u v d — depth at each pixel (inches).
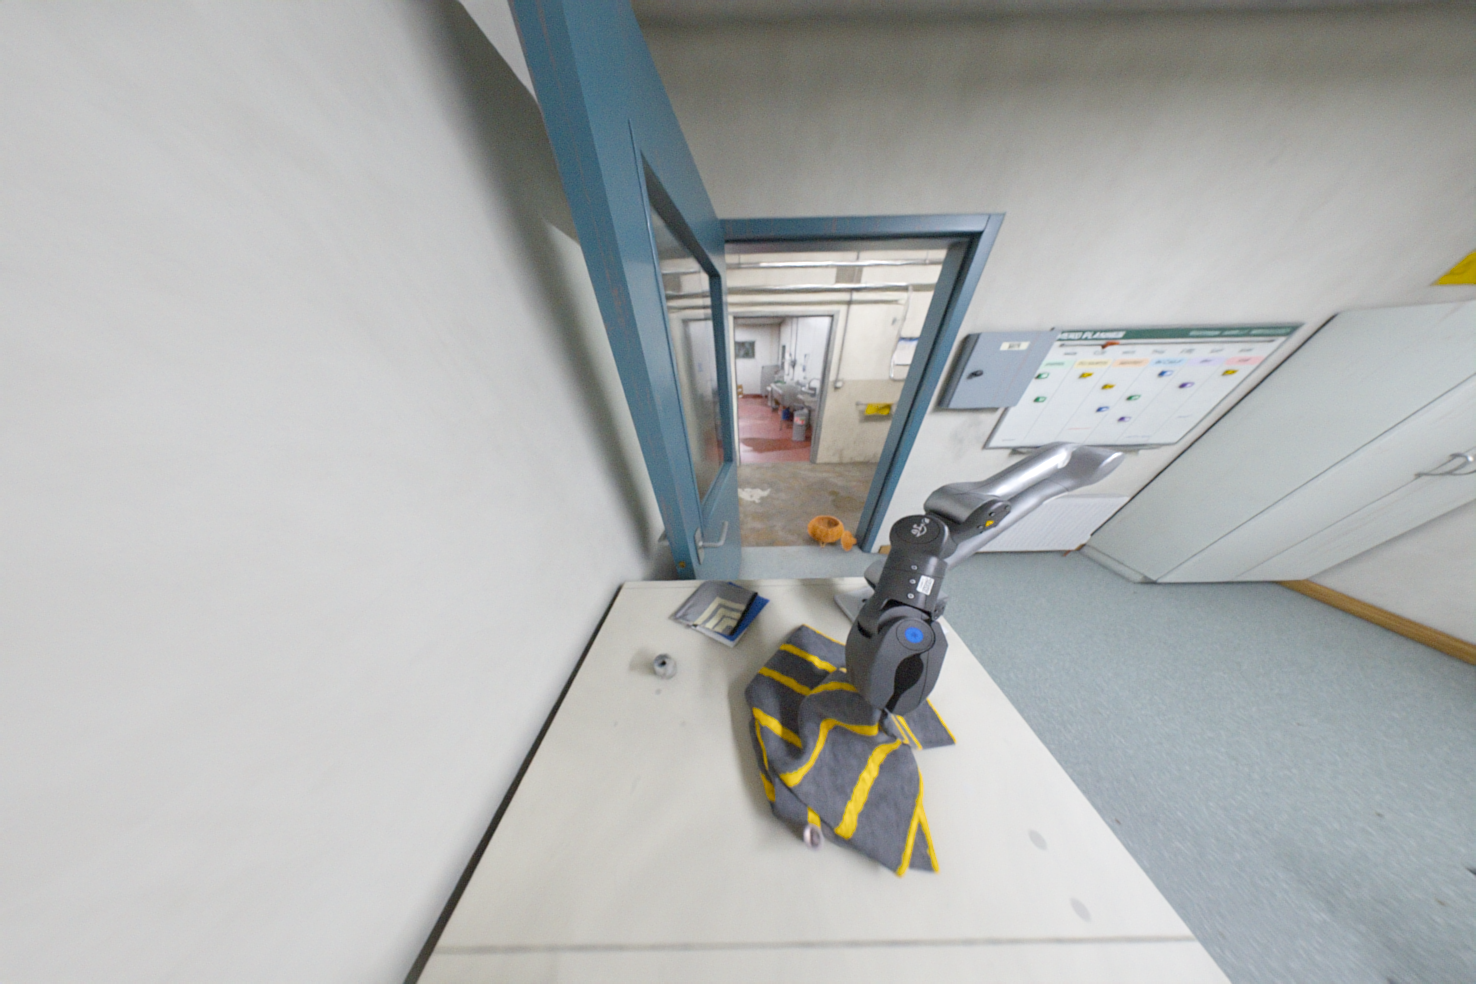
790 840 10.96
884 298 100.97
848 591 22.62
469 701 11.19
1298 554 55.97
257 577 6.45
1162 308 42.25
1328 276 40.02
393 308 9.16
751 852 10.71
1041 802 11.77
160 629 5.37
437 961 8.86
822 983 8.44
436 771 9.95
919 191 34.31
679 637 19.12
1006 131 31.45
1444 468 42.77
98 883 4.79
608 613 22.47
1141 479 62.73
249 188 6.52
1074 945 8.91
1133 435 55.20
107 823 4.88
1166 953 8.77
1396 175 33.89
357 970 7.84
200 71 5.96
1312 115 30.97
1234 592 62.97
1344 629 54.19
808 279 97.30
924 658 11.37
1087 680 46.58
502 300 13.39
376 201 8.81
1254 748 38.24
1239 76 29.31
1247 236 37.23
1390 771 35.92
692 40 27.66
